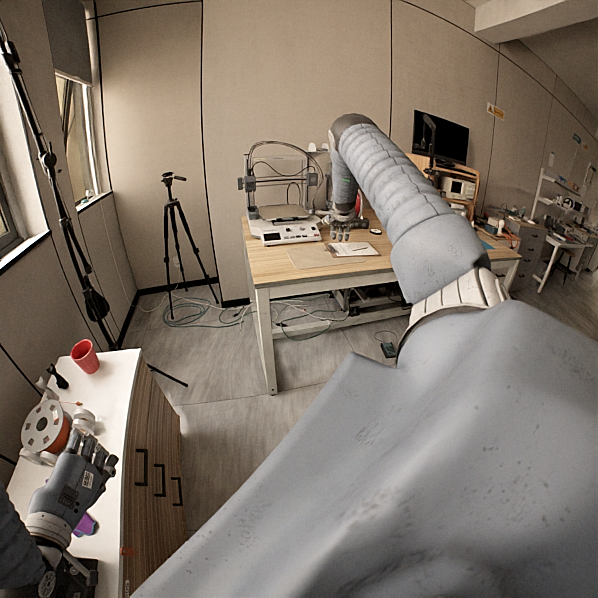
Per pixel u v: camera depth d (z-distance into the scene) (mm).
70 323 1049
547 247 2983
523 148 1808
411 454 71
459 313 190
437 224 252
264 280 1004
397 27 1024
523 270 2177
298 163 1602
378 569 55
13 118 486
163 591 62
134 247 1984
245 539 96
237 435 1215
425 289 277
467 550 53
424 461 65
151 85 1239
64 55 657
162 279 2242
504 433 61
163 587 64
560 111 1532
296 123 1429
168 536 525
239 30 927
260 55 1077
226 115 1290
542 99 1433
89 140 1262
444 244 245
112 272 1688
